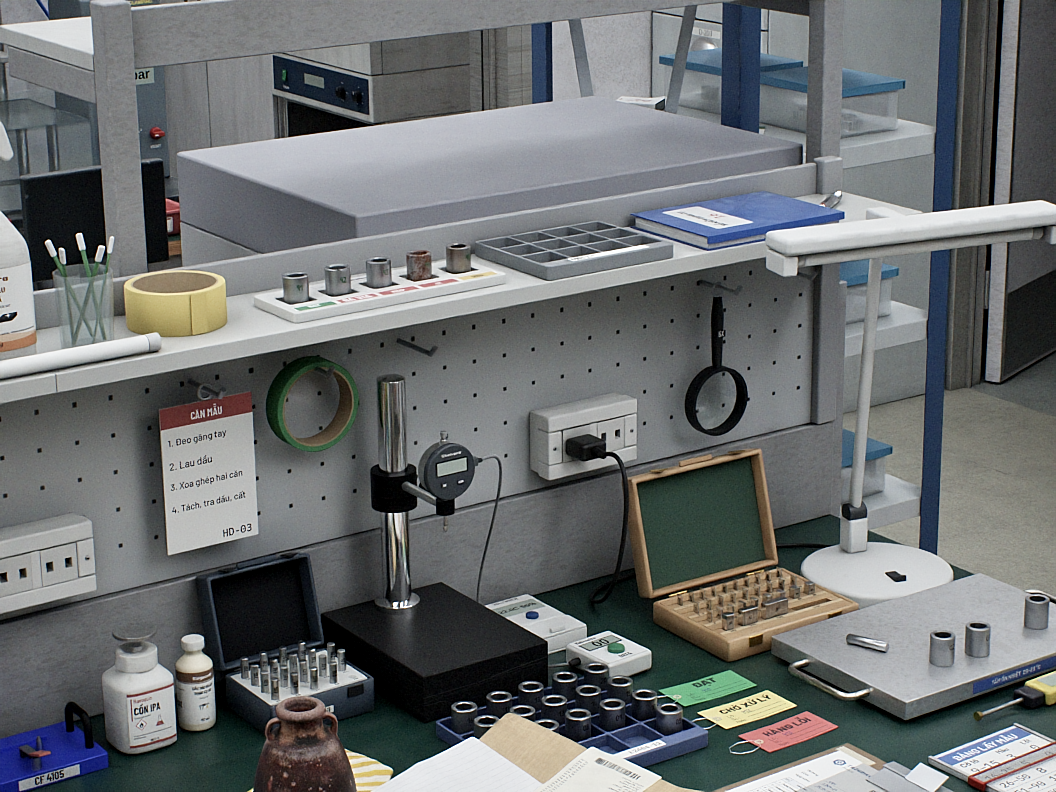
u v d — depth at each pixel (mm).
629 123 2933
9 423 2207
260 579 2383
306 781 1937
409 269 2323
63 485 2255
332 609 2459
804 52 5479
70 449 2250
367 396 2430
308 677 2327
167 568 2343
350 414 2377
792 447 2784
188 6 2271
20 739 2236
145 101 4655
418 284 2304
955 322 5955
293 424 2387
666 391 2661
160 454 2307
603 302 2579
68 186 2624
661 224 2525
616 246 2445
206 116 7859
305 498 2417
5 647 2252
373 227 2480
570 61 5634
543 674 2373
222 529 2332
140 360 2106
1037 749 2209
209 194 2740
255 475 2339
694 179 2715
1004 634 2428
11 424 2208
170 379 2294
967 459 5492
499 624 2407
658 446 2674
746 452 2602
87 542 2239
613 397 2590
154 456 2304
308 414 2394
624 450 2594
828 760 2205
